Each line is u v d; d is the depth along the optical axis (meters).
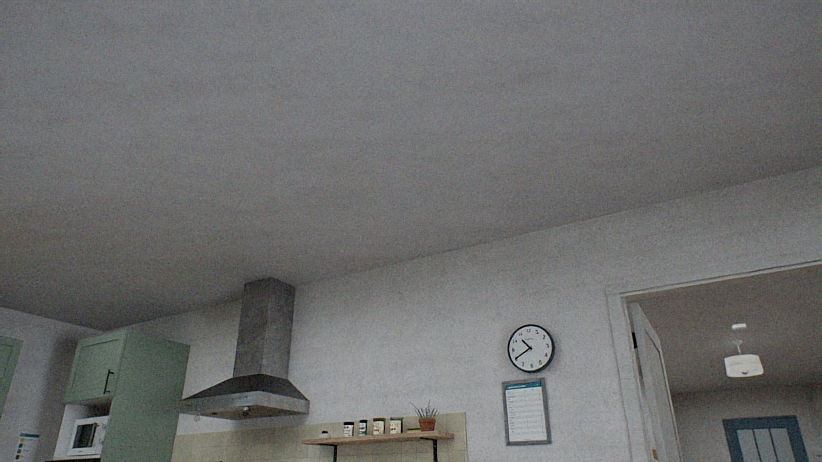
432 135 2.425
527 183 2.801
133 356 4.102
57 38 1.906
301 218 3.147
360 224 3.218
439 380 3.280
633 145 2.499
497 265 3.360
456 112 2.280
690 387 8.139
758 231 2.692
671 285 2.811
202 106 2.240
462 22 1.847
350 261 3.726
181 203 2.981
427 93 2.172
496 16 1.824
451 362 3.282
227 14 1.813
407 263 3.715
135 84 2.119
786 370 7.044
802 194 2.652
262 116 2.300
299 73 2.067
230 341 4.325
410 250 3.562
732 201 2.803
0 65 2.024
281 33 1.888
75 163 2.620
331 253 3.602
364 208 3.039
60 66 2.030
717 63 2.026
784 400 7.950
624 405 2.707
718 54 1.984
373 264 3.775
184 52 1.967
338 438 3.258
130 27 1.862
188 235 3.347
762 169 2.687
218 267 3.816
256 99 2.202
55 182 2.778
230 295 4.349
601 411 2.761
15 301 4.467
